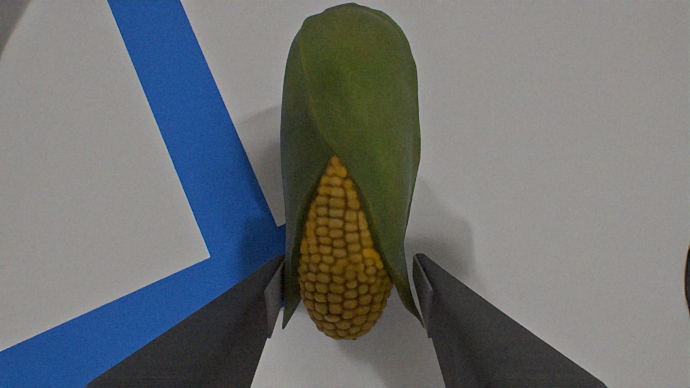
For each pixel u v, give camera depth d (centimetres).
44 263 18.1
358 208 12.5
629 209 18.0
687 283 17.5
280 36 19.2
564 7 19.1
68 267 18.1
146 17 19.4
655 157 18.2
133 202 18.4
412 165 14.6
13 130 18.9
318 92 12.5
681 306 17.4
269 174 18.4
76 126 18.9
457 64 18.9
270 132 18.7
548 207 18.0
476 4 19.2
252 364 10.6
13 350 17.7
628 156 18.2
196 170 18.5
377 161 12.6
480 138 18.5
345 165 12.2
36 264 18.1
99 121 18.9
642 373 17.1
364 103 12.5
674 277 17.6
